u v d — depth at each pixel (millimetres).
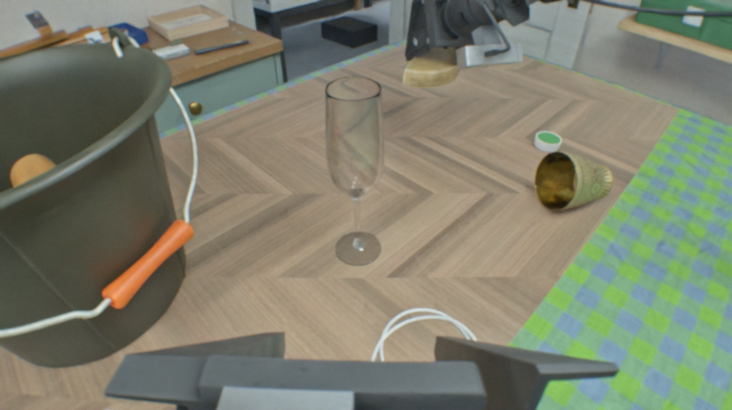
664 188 603
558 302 446
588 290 457
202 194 589
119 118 447
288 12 1743
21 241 257
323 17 4222
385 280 469
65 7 1008
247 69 1036
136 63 395
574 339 409
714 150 690
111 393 69
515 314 432
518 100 819
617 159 658
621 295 451
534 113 777
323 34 3003
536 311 437
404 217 551
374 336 413
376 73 919
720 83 1249
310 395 67
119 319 368
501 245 510
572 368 81
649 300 444
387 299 449
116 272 339
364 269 482
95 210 294
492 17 459
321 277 472
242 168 638
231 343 110
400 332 417
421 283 465
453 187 600
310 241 517
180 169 637
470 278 470
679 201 579
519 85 875
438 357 167
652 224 541
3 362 377
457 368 74
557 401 360
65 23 1027
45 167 403
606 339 408
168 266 414
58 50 417
